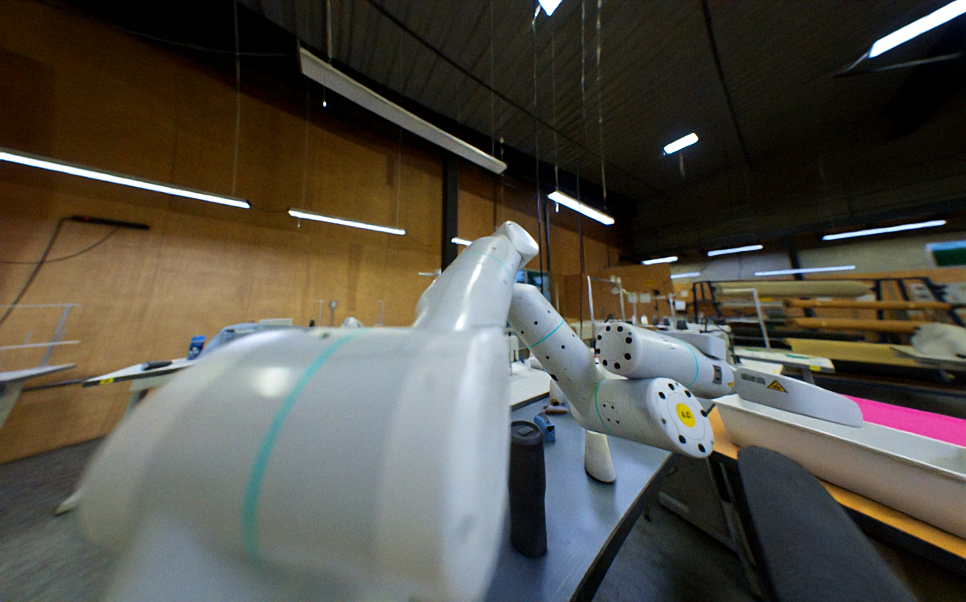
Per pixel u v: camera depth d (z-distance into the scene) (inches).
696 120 265.23
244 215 133.03
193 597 4.61
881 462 24.88
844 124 342.64
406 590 3.68
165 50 128.68
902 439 29.02
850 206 295.35
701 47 185.62
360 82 169.57
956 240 308.69
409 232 191.05
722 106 252.06
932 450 28.24
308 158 154.16
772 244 378.41
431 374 4.39
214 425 4.84
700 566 47.22
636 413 14.63
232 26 134.53
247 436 4.55
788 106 278.57
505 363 6.82
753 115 278.07
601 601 40.86
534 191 308.74
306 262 146.71
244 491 4.29
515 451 17.36
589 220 400.50
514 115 216.86
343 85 44.15
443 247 205.93
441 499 3.42
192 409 5.16
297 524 3.99
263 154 141.42
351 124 166.89
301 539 3.99
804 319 156.35
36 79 111.12
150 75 124.74
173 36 120.49
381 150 184.43
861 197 340.20
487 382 4.69
